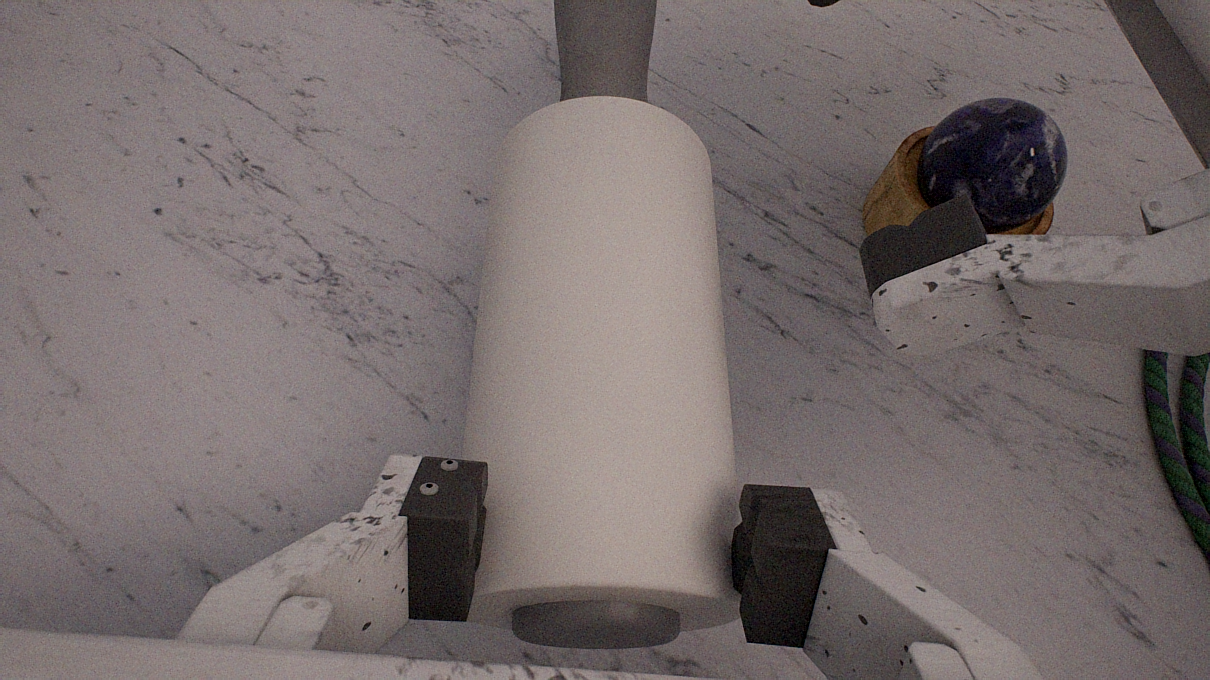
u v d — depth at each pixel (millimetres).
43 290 245
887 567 95
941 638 84
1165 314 90
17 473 215
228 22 319
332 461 228
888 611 91
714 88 337
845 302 284
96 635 65
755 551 105
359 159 290
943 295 104
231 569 209
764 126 328
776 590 102
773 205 305
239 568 209
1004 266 99
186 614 202
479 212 284
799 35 364
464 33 334
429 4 341
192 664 62
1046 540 245
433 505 100
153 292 250
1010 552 241
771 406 257
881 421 260
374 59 319
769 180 312
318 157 288
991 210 261
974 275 101
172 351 240
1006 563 239
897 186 279
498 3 348
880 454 253
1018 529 245
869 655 94
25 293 244
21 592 200
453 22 337
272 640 74
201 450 225
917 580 93
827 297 284
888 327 111
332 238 270
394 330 254
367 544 91
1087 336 104
